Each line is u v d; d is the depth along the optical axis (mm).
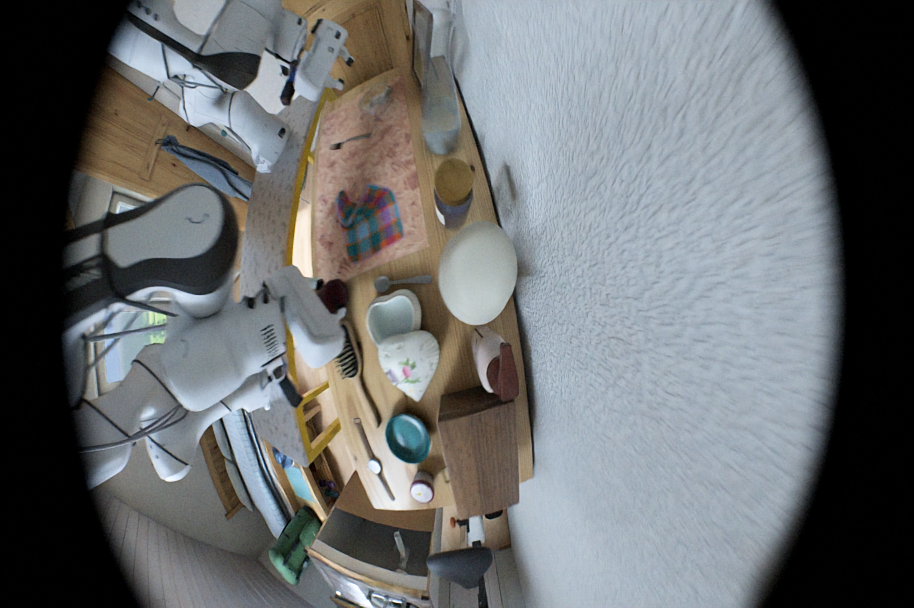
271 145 281
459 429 247
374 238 343
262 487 494
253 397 244
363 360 339
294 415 315
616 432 99
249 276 318
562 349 202
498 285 146
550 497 249
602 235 107
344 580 315
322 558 326
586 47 50
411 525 695
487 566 275
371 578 349
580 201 124
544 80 108
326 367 338
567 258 165
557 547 189
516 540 747
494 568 943
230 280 90
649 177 50
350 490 837
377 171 349
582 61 60
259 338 126
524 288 306
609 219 95
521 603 528
